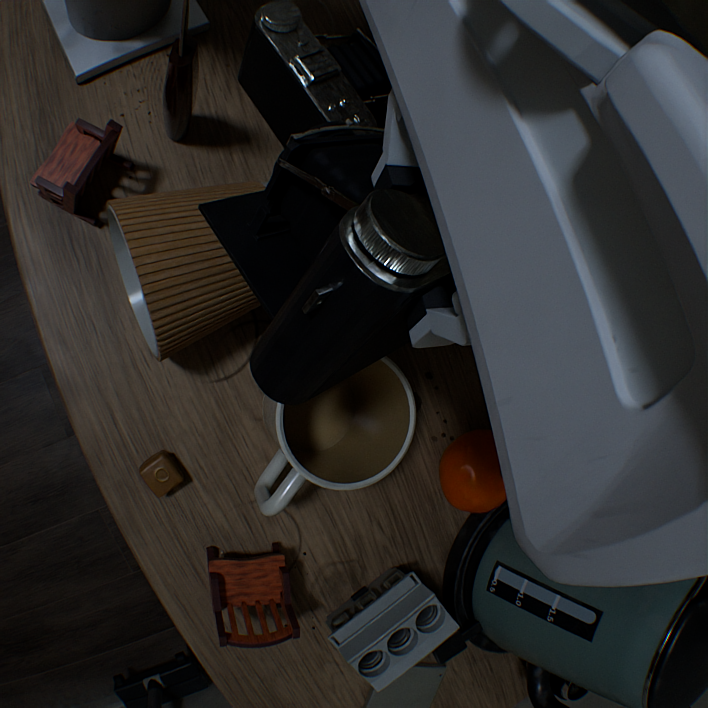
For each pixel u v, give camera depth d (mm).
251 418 346
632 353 64
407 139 150
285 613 301
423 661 385
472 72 88
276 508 272
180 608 318
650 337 60
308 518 357
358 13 392
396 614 313
